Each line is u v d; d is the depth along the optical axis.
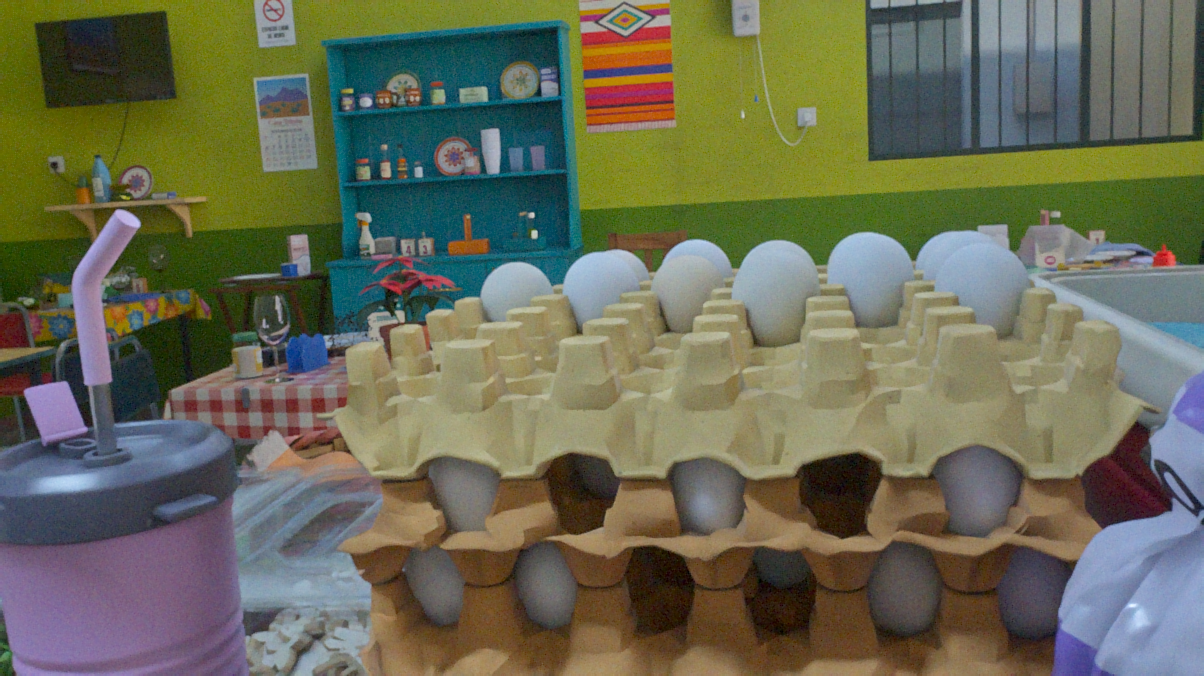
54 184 5.855
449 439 0.419
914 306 0.487
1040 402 0.389
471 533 0.421
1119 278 0.645
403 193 5.525
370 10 5.413
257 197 5.677
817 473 0.482
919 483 0.384
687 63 5.204
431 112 5.430
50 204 5.878
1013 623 0.419
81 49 5.513
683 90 5.228
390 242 5.385
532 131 5.363
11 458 0.461
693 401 0.408
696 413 0.408
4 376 3.620
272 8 5.490
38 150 5.837
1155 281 0.642
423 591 0.462
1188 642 0.253
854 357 0.397
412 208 5.530
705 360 0.406
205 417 2.831
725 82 5.189
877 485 0.425
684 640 0.432
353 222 5.502
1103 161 4.973
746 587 0.467
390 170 5.390
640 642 0.435
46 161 5.840
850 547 0.391
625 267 0.582
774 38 5.119
